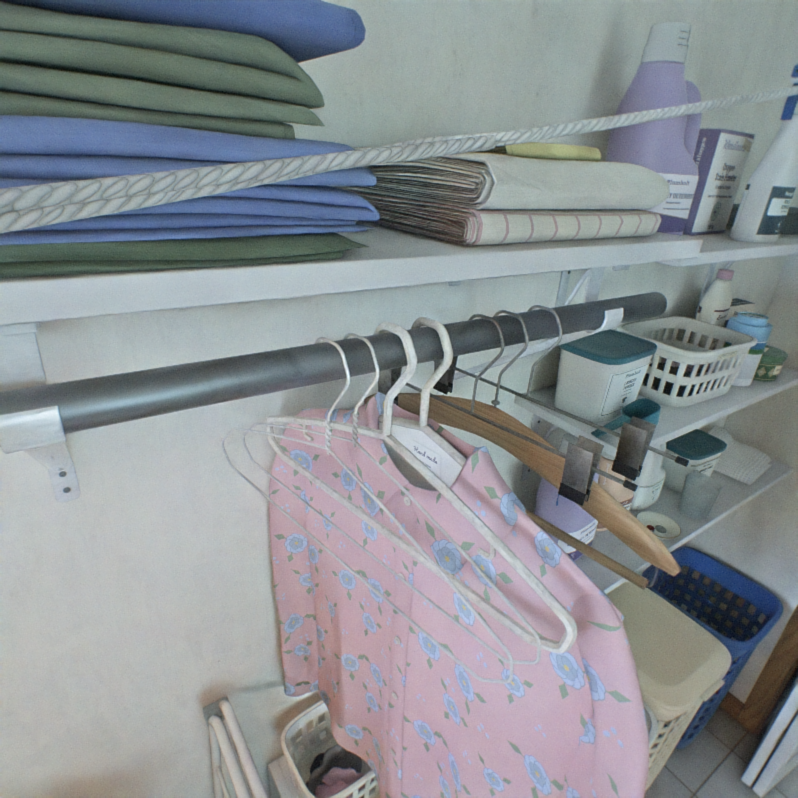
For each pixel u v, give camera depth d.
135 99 0.267
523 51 0.719
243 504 0.746
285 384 0.385
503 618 0.433
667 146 0.735
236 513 0.745
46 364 0.537
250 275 0.317
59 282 0.263
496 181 0.417
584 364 0.885
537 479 1.182
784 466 1.496
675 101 0.715
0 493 0.560
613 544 1.138
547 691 0.462
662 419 0.949
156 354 0.596
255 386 0.370
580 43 0.770
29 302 0.259
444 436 0.502
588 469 0.452
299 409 0.738
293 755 0.971
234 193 0.304
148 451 0.635
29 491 0.575
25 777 0.715
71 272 0.268
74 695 0.709
